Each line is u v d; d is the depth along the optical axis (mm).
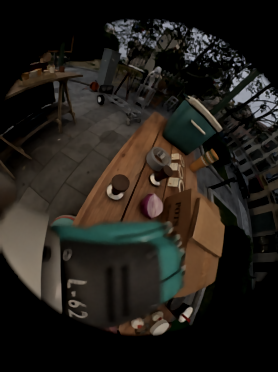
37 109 541
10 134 359
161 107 3596
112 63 1394
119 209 254
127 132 1618
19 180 502
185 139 502
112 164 306
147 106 2729
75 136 1087
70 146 997
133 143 398
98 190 249
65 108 887
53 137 903
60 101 625
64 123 1067
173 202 286
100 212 226
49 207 630
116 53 1134
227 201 2803
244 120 3390
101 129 1366
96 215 217
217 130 370
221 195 2619
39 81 246
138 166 354
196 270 131
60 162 859
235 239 1228
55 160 832
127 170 323
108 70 1540
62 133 996
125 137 1532
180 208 241
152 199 265
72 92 1479
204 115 344
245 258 767
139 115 1647
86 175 970
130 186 302
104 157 1181
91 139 1197
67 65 2591
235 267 803
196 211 198
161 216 305
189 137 480
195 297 669
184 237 173
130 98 2582
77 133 1122
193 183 489
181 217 219
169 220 255
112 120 1593
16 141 408
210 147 3554
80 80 1983
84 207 211
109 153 1244
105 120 1506
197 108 332
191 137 475
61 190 763
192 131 443
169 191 373
